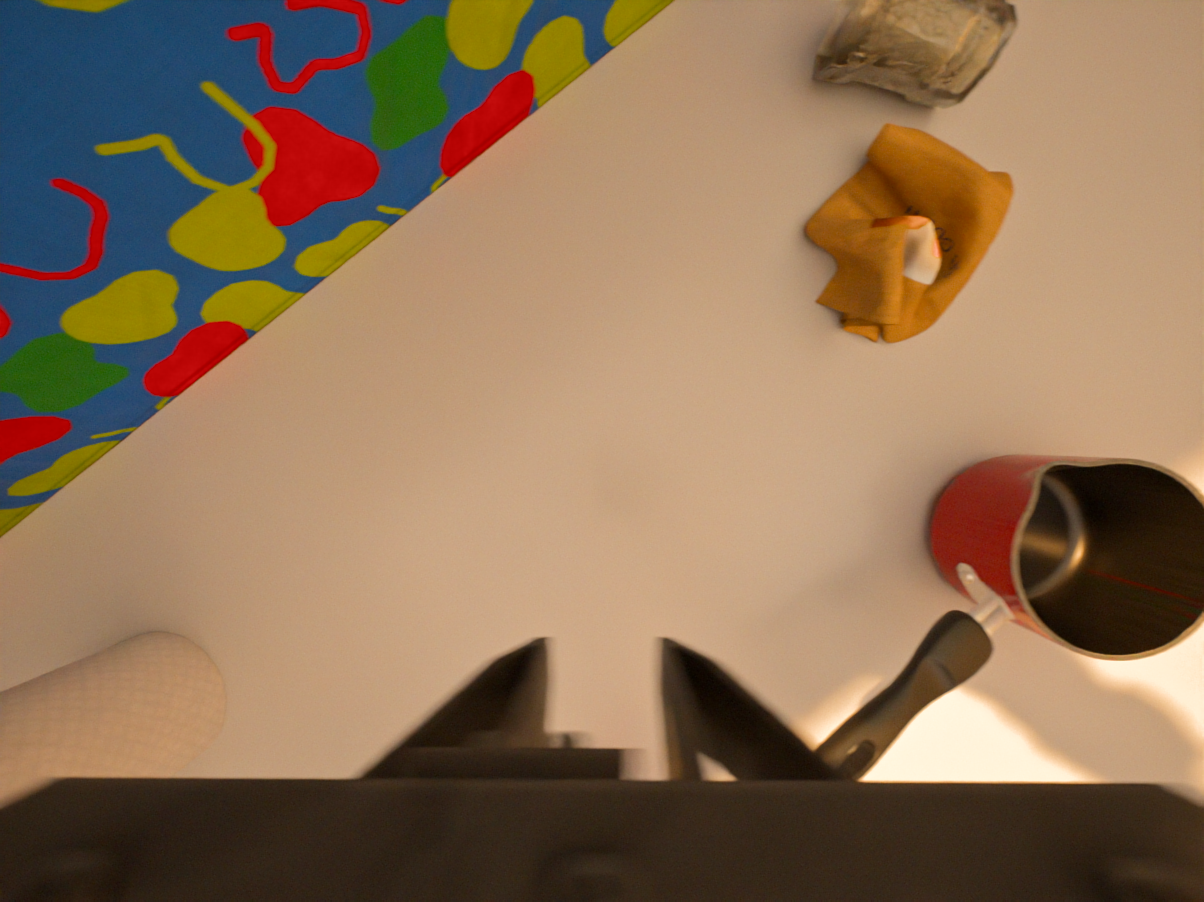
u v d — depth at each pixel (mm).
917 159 323
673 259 382
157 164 244
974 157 368
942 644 296
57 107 202
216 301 346
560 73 368
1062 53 363
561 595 393
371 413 398
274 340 401
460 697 85
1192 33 358
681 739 73
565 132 384
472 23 287
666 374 385
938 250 323
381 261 395
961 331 372
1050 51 363
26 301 261
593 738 395
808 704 385
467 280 391
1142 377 366
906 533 378
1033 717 376
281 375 401
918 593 378
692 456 385
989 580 310
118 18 190
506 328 390
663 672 96
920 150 320
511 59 328
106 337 313
